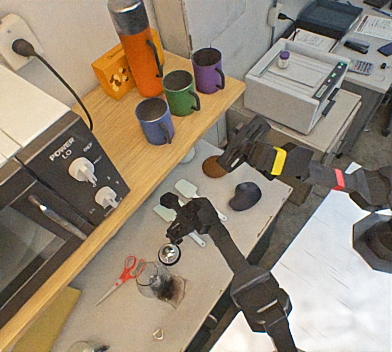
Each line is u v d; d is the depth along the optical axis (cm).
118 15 62.5
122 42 69.3
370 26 183.7
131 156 73.2
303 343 83.5
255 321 53.7
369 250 93.8
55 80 78.2
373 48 172.9
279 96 143.3
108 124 80.1
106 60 77.4
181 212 85.7
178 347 87.9
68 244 57.3
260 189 112.7
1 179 39.8
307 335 84.4
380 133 227.8
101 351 87.5
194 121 76.8
